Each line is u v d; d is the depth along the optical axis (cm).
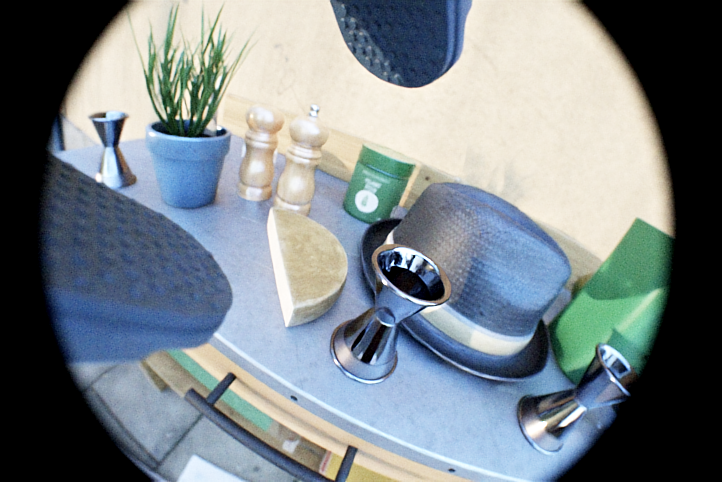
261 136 27.4
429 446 12.3
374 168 32.5
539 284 18.3
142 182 26.0
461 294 19.8
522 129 36.3
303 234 23.5
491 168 41.0
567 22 26.0
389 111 43.7
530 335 20.1
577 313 22.1
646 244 15.8
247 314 17.0
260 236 25.6
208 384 45.9
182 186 22.9
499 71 34.0
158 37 54.9
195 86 20.1
